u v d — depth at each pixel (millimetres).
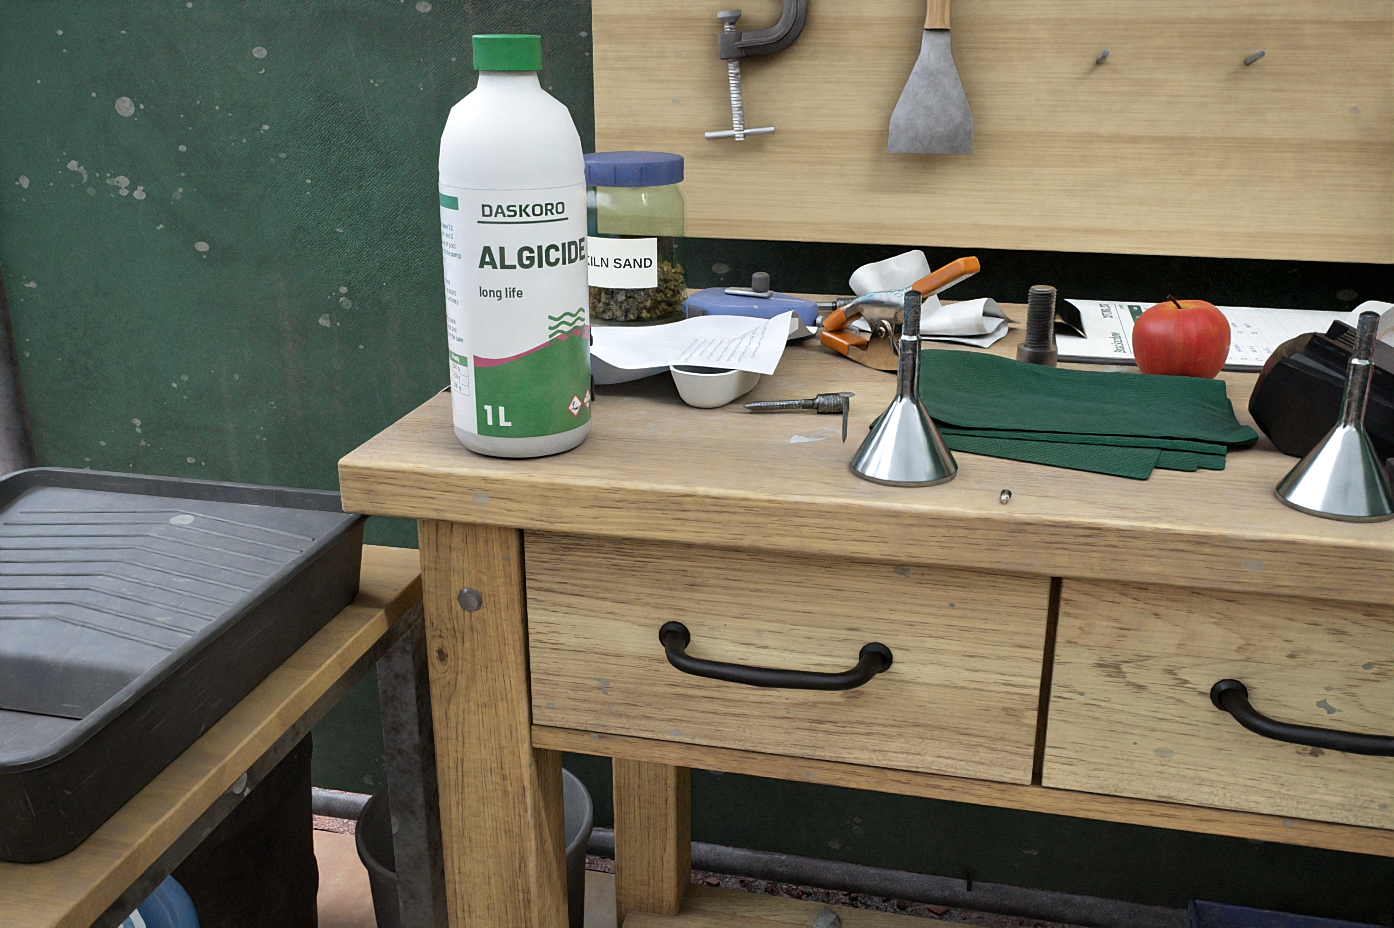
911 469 743
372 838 1444
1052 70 1131
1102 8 1106
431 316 1492
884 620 789
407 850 995
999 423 826
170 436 1622
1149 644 756
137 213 1529
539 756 903
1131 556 697
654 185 1082
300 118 1448
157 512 873
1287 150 1110
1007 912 1553
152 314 1570
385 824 1478
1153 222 1153
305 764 1418
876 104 1174
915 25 1145
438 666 871
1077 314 1118
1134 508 712
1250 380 956
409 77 1404
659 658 834
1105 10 1106
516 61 730
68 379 1628
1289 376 777
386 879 1331
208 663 690
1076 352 1016
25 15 1478
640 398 914
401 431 843
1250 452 801
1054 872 1537
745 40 1163
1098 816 802
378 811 1462
